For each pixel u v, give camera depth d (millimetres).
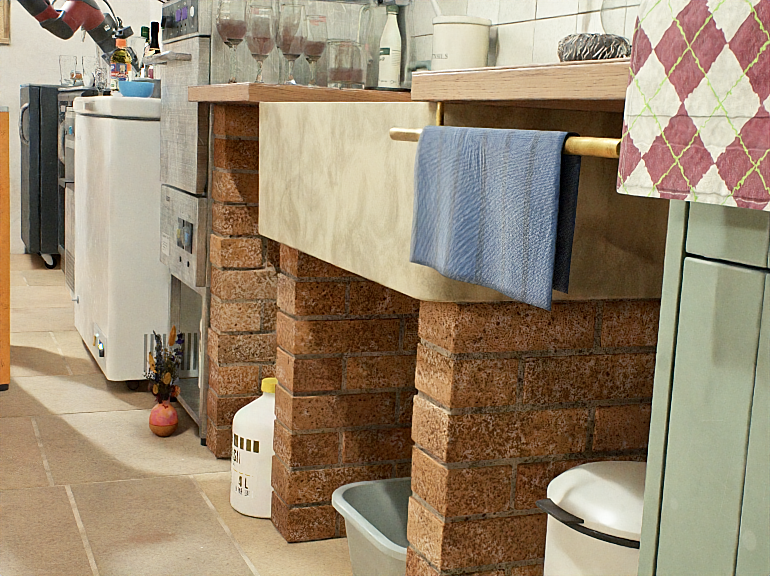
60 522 2126
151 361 2686
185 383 3019
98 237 3206
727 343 763
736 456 756
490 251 1033
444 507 1413
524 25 2158
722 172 692
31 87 5222
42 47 5816
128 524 2130
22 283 4961
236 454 2201
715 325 774
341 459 2085
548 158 918
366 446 2094
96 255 3252
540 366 1434
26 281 5042
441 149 1115
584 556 1283
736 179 680
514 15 2194
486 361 1402
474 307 1382
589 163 1399
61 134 4679
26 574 1884
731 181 685
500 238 1009
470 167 1055
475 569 1450
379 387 2089
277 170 1910
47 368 3369
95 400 3025
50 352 3591
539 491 1462
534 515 1468
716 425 775
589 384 1468
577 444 1477
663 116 745
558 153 904
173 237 2806
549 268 921
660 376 834
